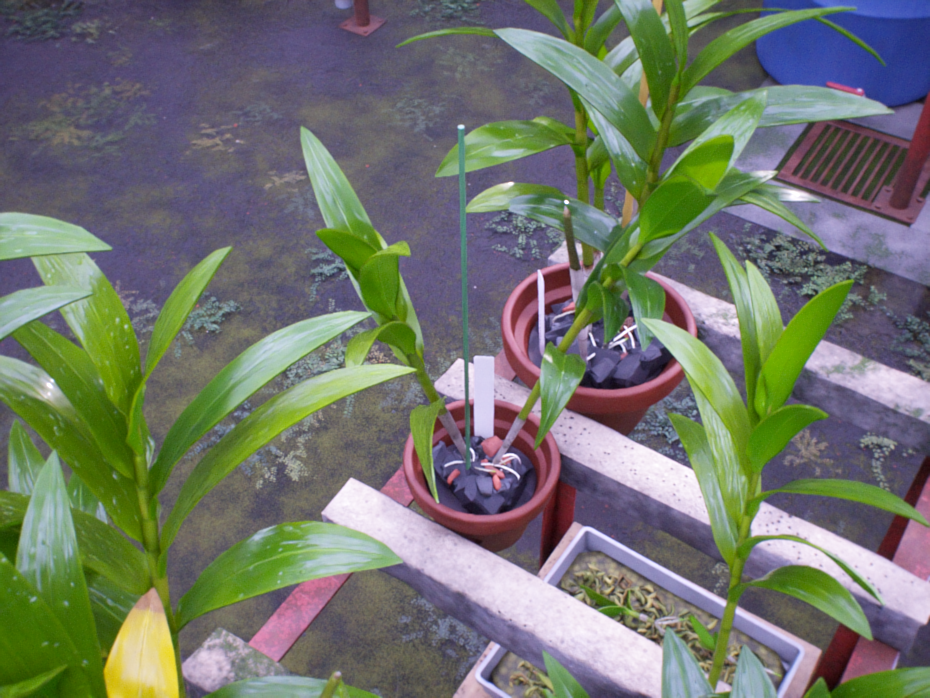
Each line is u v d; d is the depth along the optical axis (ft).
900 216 7.480
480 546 2.812
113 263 7.268
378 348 6.659
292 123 8.427
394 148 8.169
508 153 2.526
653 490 2.770
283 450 6.095
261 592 1.802
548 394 2.261
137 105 8.633
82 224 7.571
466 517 2.621
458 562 2.621
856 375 3.039
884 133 8.223
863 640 2.634
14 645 1.281
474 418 2.835
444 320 6.828
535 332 3.204
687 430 2.064
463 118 8.443
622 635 2.475
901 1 7.655
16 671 1.304
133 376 1.726
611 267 2.220
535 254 7.271
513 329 3.134
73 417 1.771
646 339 1.896
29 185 7.906
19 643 1.283
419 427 2.376
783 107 2.106
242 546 1.890
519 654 2.590
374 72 8.942
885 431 3.049
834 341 6.648
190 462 6.047
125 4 9.836
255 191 7.809
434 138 8.256
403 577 2.712
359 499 2.762
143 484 1.771
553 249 7.295
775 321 1.759
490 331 6.754
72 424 1.763
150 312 6.920
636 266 2.259
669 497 2.752
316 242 7.389
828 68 8.195
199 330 6.796
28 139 8.318
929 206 7.561
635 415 3.096
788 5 8.182
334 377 1.789
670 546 5.605
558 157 8.054
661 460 2.834
